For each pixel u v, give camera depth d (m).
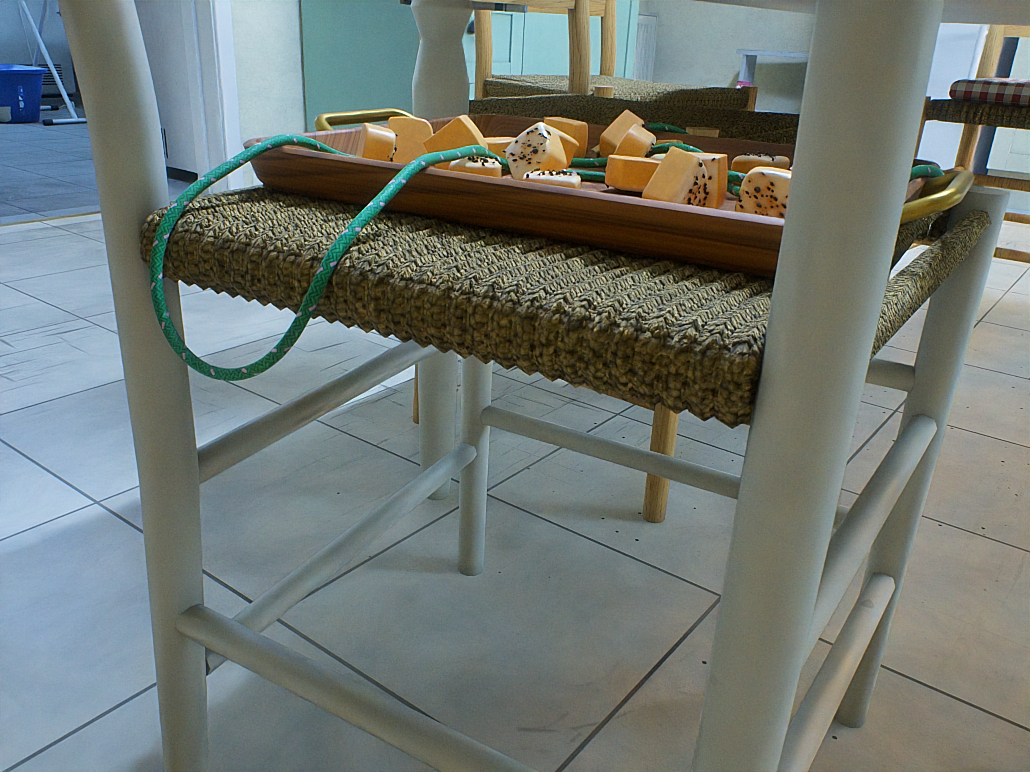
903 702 0.784
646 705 0.765
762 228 0.354
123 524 0.994
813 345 0.276
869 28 0.234
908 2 0.229
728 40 4.165
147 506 0.504
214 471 0.534
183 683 0.547
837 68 0.242
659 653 0.830
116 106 0.415
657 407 0.998
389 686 0.772
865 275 0.266
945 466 1.229
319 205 0.477
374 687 0.770
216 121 2.647
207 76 2.611
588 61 1.337
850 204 0.256
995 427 1.365
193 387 1.364
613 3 1.901
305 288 0.387
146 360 0.467
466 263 0.362
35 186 2.792
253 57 2.665
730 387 0.297
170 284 0.462
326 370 1.455
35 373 1.386
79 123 4.322
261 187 0.528
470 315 0.345
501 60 2.754
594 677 0.795
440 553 0.969
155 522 0.505
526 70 2.855
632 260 0.401
